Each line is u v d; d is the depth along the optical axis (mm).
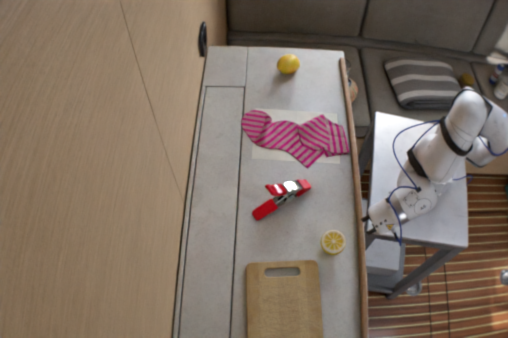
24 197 284
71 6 339
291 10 1774
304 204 1006
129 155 563
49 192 328
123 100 524
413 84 1701
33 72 287
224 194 1022
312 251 944
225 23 1860
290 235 966
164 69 743
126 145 548
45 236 318
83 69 387
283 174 1049
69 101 361
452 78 1757
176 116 879
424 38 1837
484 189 2035
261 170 1056
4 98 248
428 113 1709
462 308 1703
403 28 1799
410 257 1856
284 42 1933
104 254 466
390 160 1236
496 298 1711
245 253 944
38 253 304
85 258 407
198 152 1085
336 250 901
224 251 947
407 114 1701
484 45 1807
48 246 323
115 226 508
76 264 383
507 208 1969
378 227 860
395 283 1647
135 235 598
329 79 1214
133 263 585
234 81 1210
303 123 1111
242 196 1019
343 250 944
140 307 614
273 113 1148
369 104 1749
